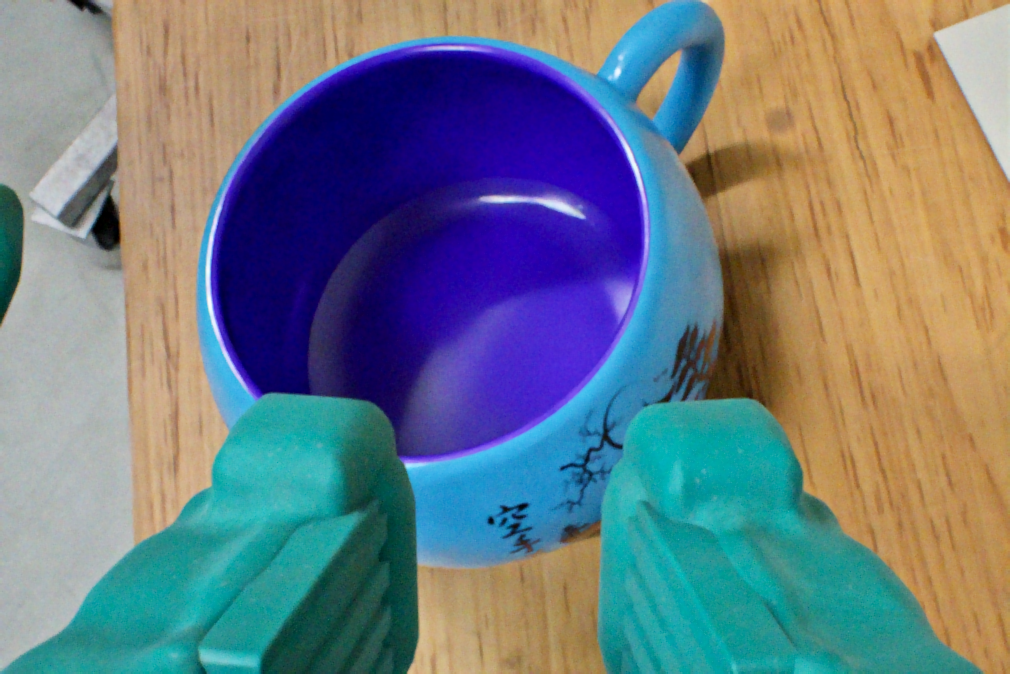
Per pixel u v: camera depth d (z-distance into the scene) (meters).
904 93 0.291
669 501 0.114
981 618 0.260
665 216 0.226
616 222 0.284
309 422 0.117
